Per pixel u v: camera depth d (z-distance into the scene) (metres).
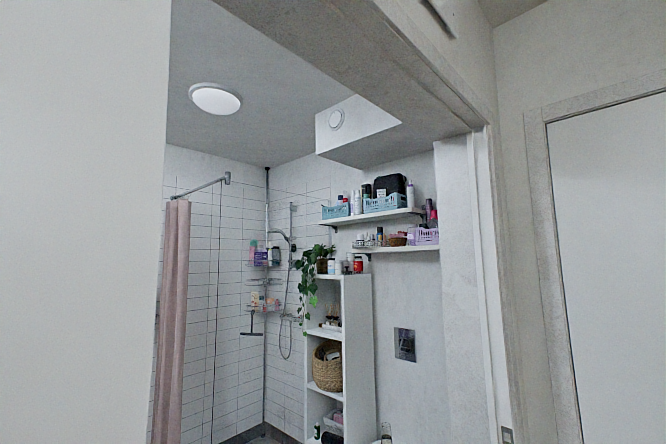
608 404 0.983
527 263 1.155
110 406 0.192
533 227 1.152
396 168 2.118
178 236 2.317
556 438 1.061
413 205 1.889
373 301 2.159
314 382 2.101
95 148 0.196
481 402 1.063
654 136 0.961
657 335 0.924
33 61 0.177
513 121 1.229
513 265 1.186
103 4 0.208
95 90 0.199
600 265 1.019
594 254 1.031
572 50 1.119
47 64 0.182
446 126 1.117
